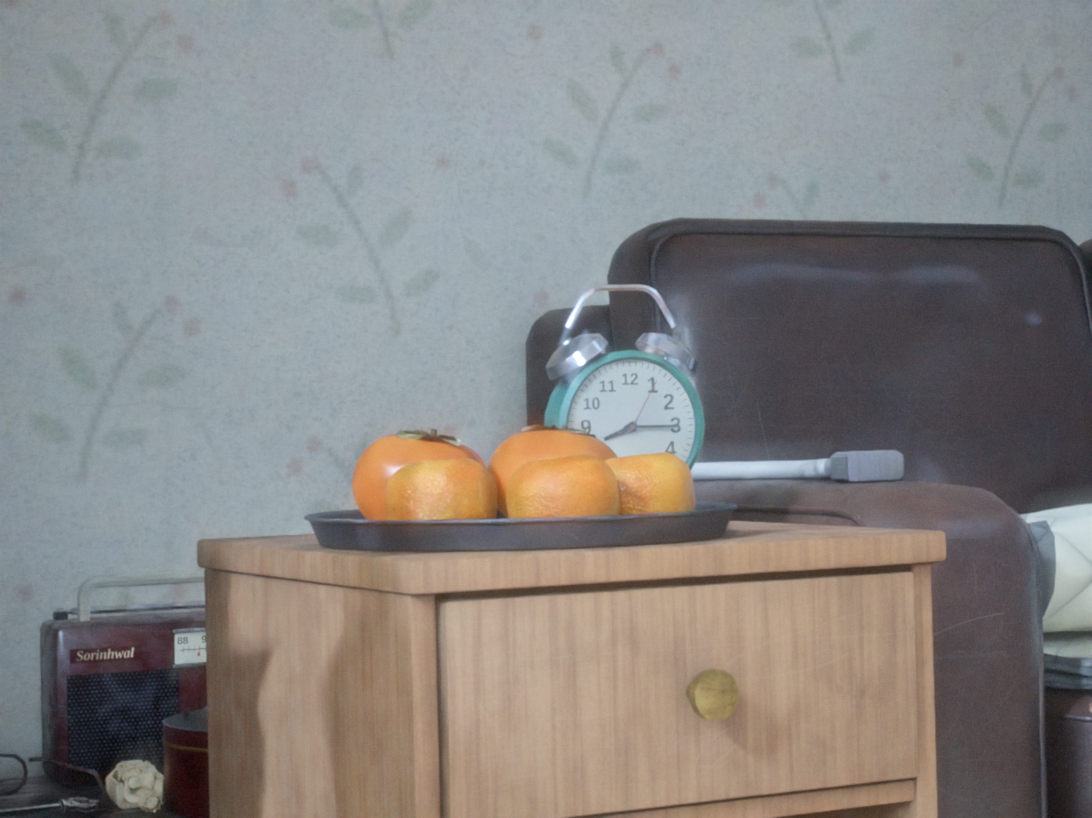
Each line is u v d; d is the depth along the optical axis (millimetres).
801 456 2131
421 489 1271
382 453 1354
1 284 2078
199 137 2168
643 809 1262
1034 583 1584
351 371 2235
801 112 2484
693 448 1532
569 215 2350
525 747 1215
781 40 2474
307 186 2217
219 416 2171
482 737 1204
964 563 1544
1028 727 1569
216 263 2173
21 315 2086
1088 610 1727
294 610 1333
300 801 1330
